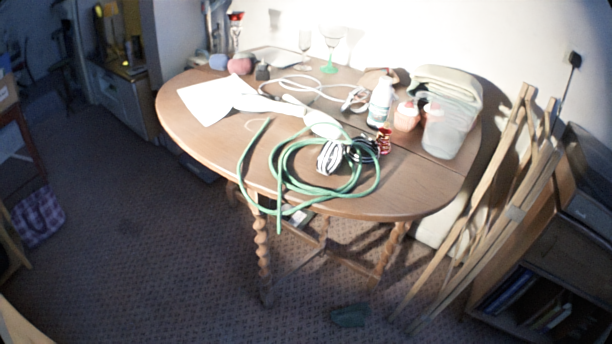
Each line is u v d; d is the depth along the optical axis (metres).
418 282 0.815
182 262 1.184
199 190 1.550
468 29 0.791
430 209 0.519
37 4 2.441
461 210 1.154
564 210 0.531
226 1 1.352
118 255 1.156
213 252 1.246
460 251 1.237
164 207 1.427
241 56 0.990
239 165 0.570
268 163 0.597
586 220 0.486
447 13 0.807
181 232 1.314
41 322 0.761
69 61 1.930
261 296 1.007
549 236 0.595
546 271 0.633
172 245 1.248
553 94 0.695
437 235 1.292
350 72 1.055
